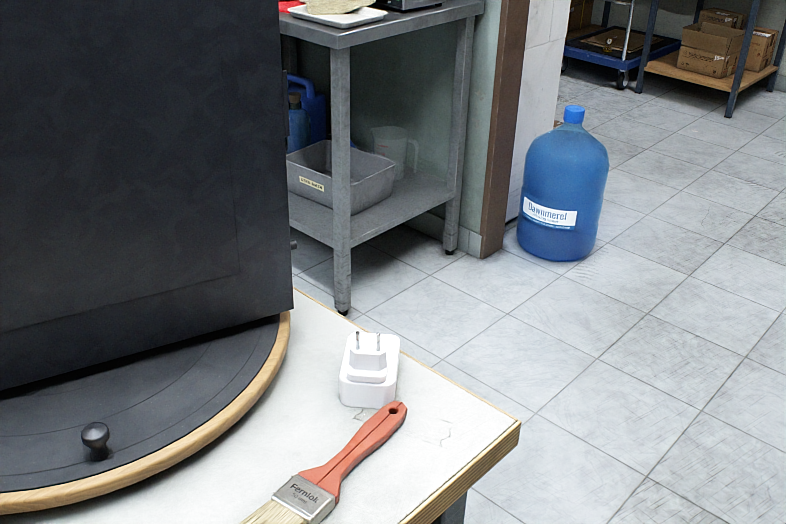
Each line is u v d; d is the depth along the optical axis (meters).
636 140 3.404
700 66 3.819
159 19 0.563
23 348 0.635
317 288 2.288
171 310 0.691
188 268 0.678
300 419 0.687
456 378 1.940
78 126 0.571
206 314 0.712
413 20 1.881
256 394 0.679
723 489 1.630
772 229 2.692
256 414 0.691
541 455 1.711
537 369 1.978
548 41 2.402
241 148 0.649
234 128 0.636
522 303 2.244
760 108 3.851
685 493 1.619
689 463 1.696
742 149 3.350
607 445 1.742
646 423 1.808
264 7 0.599
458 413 0.698
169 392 0.668
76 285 0.631
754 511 1.577
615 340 2.095
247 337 0.741
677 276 2.396
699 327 2.157
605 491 1.622
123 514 0.587
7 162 0.557
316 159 2.377
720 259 2.496
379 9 1.943
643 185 2.986
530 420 1.811
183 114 0.608
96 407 0.648
